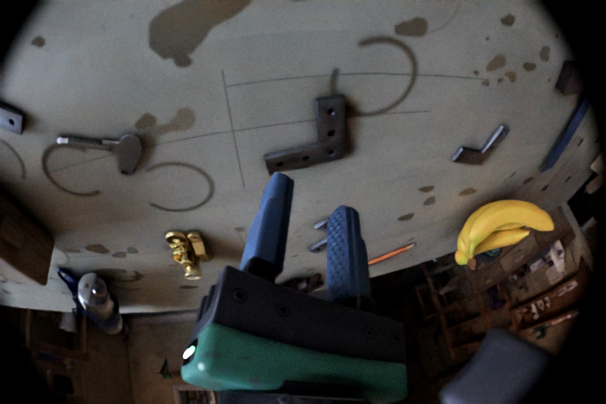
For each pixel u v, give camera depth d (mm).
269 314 78
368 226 342
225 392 68
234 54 139
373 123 202
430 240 451
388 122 204
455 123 217
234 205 250
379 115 196
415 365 5762
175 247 278
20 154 140
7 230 149
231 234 291
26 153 142
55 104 125
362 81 169
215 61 140
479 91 189
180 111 161
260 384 62
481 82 181
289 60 149
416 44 150
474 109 206
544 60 161
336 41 143
